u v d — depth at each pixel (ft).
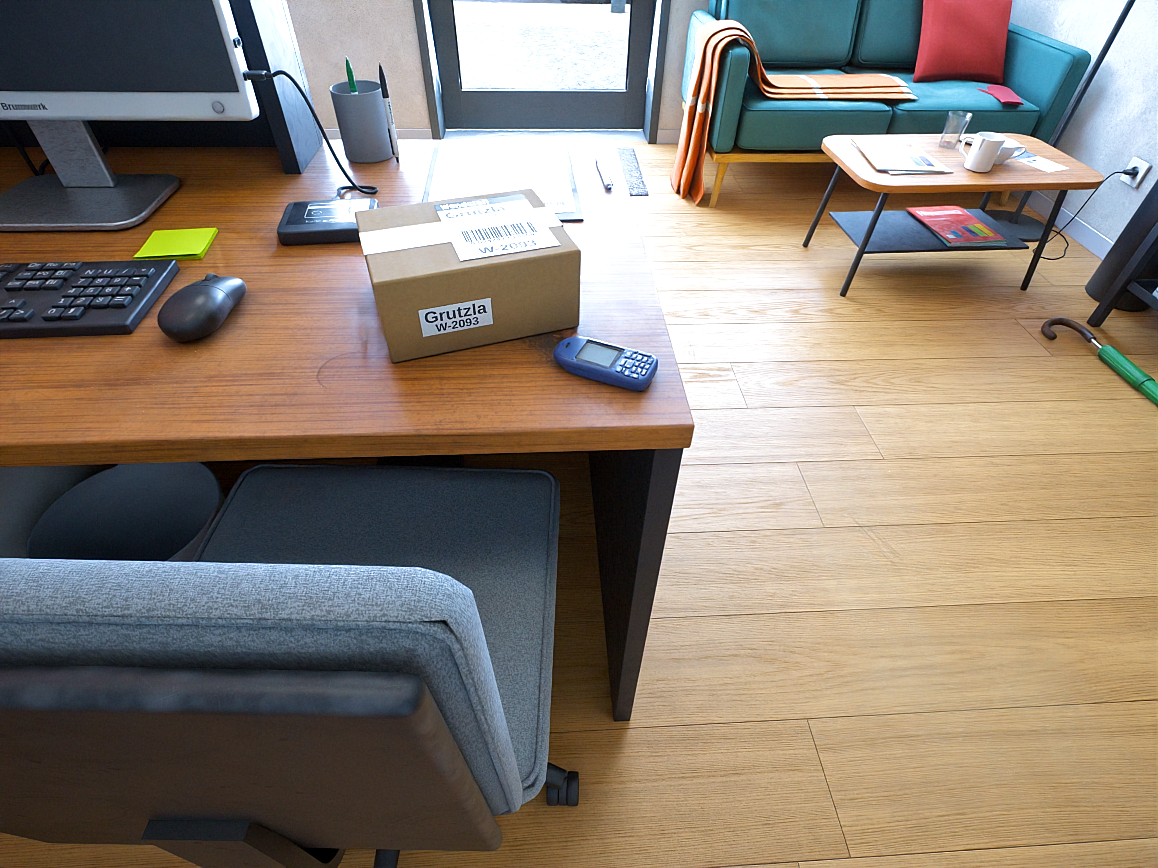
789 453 5.136
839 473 4.981
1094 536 4.567
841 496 4.802
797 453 5.137
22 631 0.806
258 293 2.270
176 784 1.093
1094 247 7.842
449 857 3.040
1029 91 8.153
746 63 7.316
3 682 0.769
